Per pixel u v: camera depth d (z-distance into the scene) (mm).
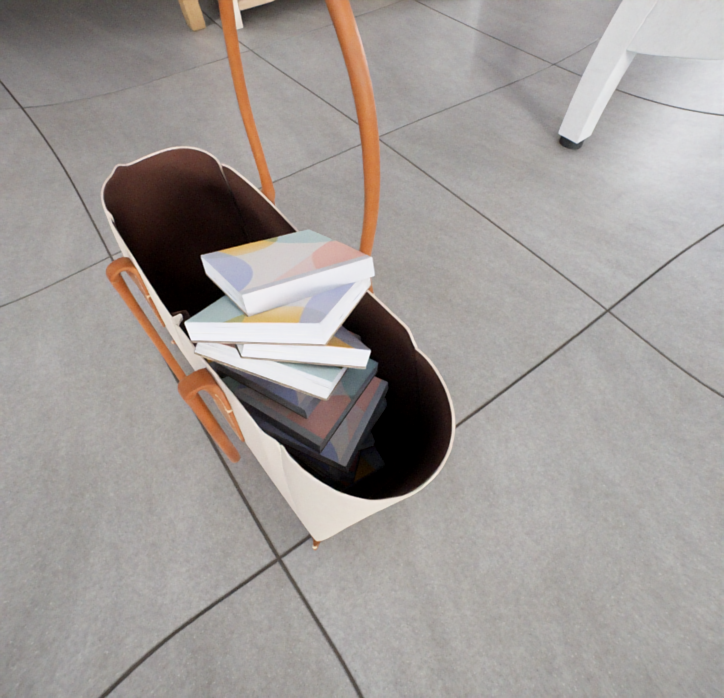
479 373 591
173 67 1125
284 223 406
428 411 386
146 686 411
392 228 754
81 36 1190
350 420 394
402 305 660
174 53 1169
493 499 499
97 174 867
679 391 568
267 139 915
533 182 818
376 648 420
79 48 1158
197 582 456
